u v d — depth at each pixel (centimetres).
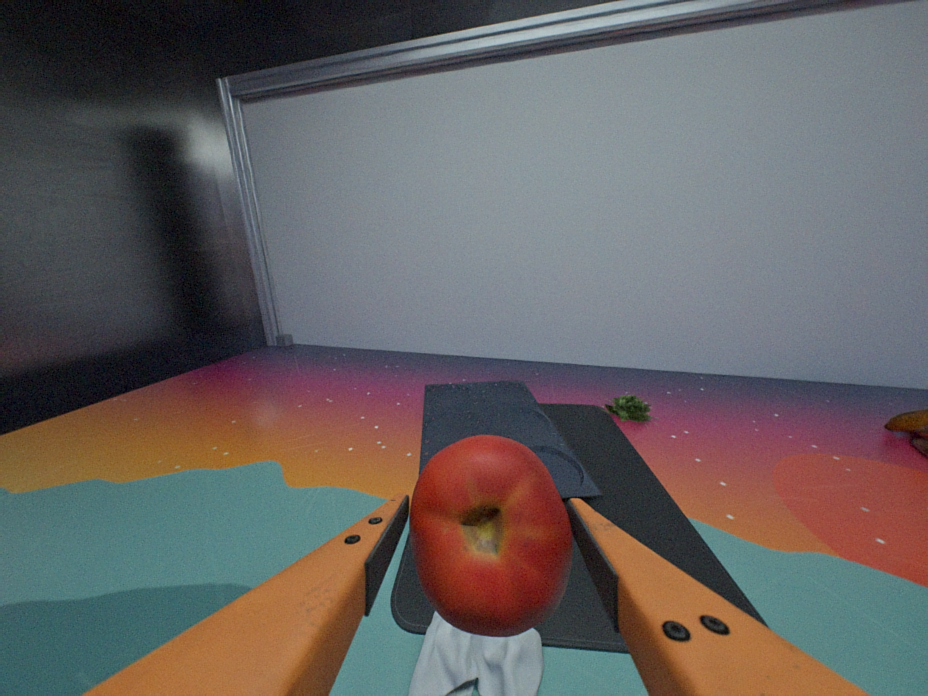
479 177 78.9
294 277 101.3
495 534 9.9
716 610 6.3
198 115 103.6
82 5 76.5
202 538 33.9
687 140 66.4
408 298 93.2
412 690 21.0
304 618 6.1
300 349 102.2
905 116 57.3
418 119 78.6
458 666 21.4
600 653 23.8
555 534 9.8
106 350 85.8
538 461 11.5
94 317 83.0
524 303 84.9
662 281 75.1
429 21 78.9
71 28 75.1
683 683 5.0
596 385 72.1
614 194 72.6
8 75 66.9
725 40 60.6
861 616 25.8
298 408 62.7
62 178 75.7
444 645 23.0
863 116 58.7
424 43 70.2
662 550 31.6
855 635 24.5
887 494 38.8
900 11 53.8
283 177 92.4
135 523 35.8
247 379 77.8
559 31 63.6
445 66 73.9
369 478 42.9
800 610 26.4
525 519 9.7
